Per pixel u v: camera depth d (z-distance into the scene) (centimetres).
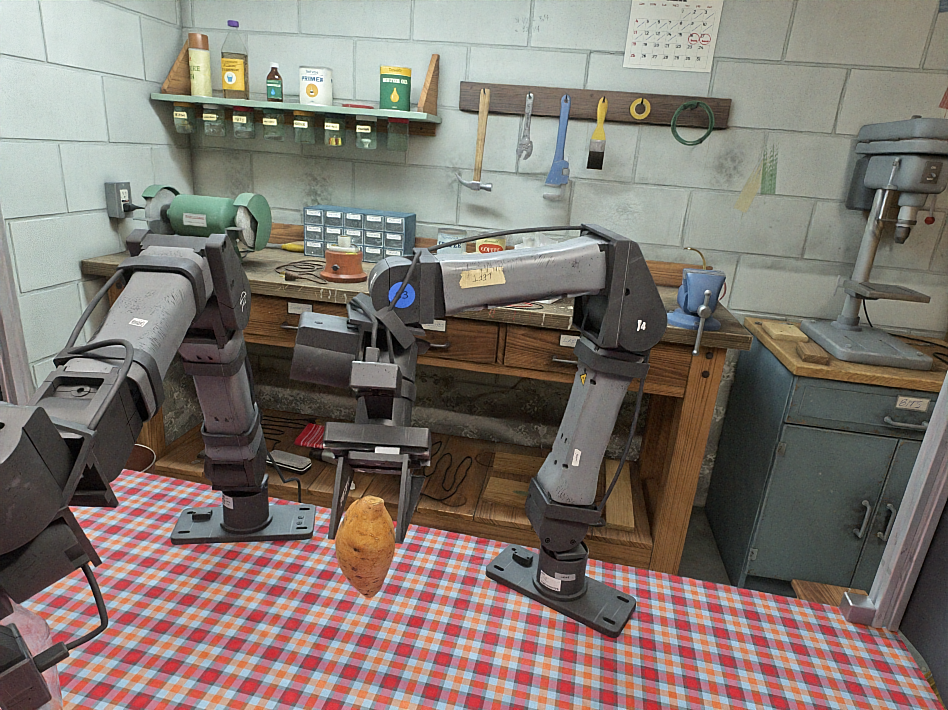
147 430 208.4
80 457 36.3
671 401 224.0
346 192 230.1
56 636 66.3
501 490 210.3
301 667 64.9
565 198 217.8
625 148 209.6
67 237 182.2
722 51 195.9
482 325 175.7
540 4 200.2
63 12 171.2
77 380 44.1
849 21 187.9
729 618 77.0
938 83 189.1
